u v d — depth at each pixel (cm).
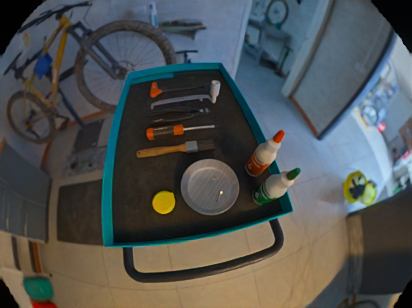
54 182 102.2
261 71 219.9
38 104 46.8
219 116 41.6
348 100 90.3
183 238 26.8
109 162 30.9
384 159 173.1
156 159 33.9
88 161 117.6
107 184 28.4
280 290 79.3
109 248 86.6
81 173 108.1
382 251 39.7
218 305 74.6
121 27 39.8
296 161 134.9
